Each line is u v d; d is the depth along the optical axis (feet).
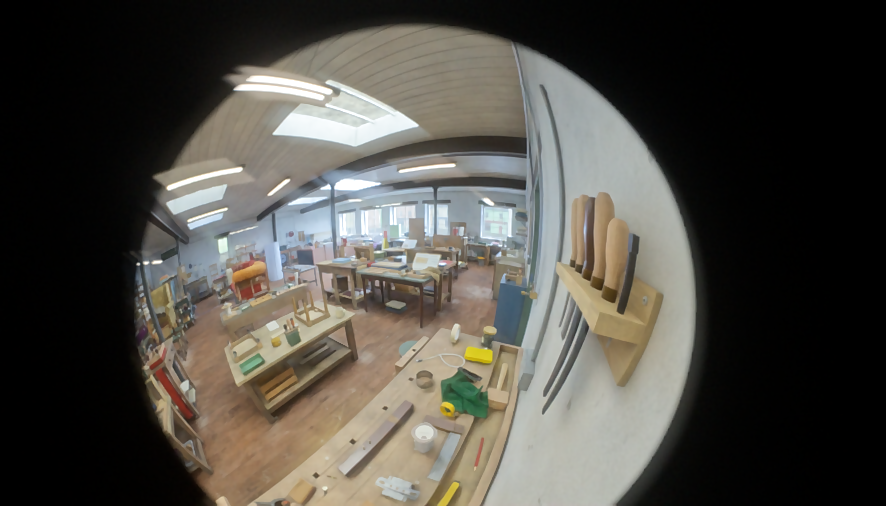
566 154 0.963
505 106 3.355
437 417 2.284
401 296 14.156
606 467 0.181
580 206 0.576
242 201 11.009
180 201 3.940
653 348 0.195
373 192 20.566
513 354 3.648
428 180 16.992
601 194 0.348
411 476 1.506
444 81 2.601
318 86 1.259
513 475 0.954
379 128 6.644
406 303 13.005
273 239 26.138
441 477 1.481
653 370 0.172
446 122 5.398
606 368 0.457
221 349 7.067
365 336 9.384
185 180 2.105
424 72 2.210
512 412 2.210
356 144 7.579
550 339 1.625
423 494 1.291
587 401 0.522
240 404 4.426
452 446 1.831
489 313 11.533
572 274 0.652
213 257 16.618
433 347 3.750
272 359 4.337
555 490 0.352
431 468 1.598
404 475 1.516
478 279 18.133
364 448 1.689
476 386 2.763
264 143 4.124
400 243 28.716
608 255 0.346
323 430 4.504
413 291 13.000
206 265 15.704
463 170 13.041
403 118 5.930
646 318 0.229
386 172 14.084
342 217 36.926
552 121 0.946
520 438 1.366
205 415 3.124
